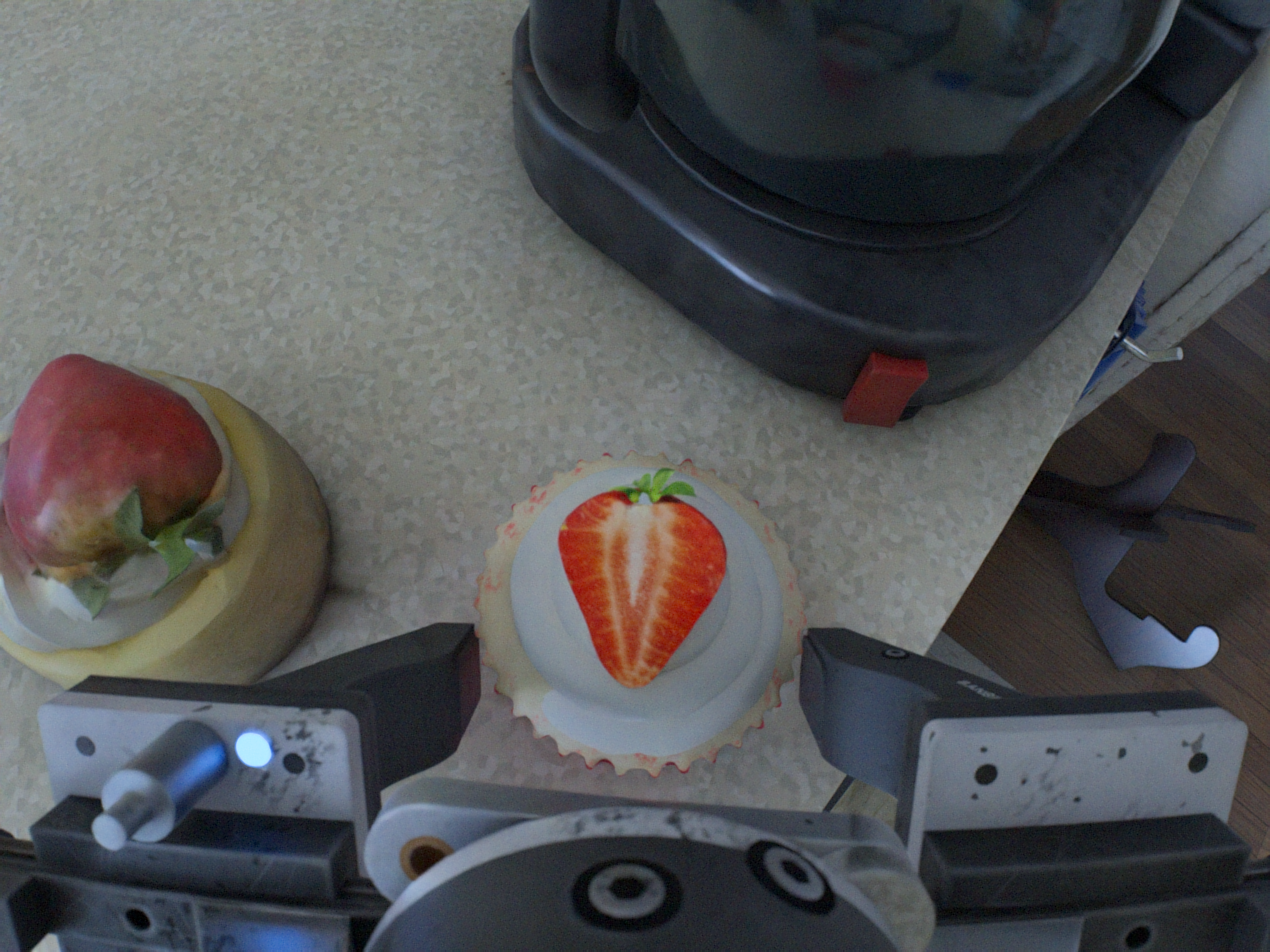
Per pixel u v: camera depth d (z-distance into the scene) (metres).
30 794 0.168
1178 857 0.081
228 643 0.161
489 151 0.254
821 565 0.207
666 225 0.199
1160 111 0.234
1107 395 0.526
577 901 0.054
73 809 0.090
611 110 0.154
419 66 0.268
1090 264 0.203
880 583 0.206
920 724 0.093
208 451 0.148
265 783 0.091
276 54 0.266
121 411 0.137
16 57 0.259
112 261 0.227
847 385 0.208
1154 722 0.088
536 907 0.054
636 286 0.237
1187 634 1.178
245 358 0.217
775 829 0.073
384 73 0.265
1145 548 1.233
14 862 0.086
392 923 0.063
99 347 0.215
